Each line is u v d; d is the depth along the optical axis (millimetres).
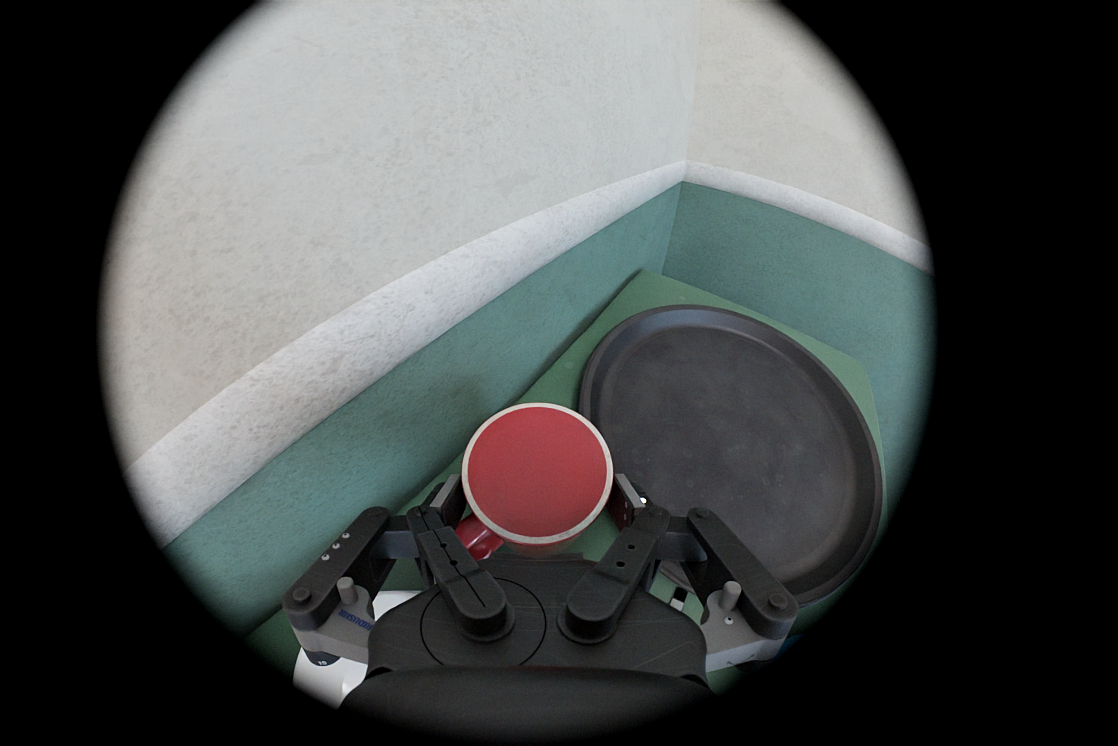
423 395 183
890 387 343
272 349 95
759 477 181
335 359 117
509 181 163
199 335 68
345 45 65
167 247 51
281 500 117
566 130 180
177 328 61
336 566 59
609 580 53
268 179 71
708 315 333
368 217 108
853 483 145
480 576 57
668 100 308
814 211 357
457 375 204
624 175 286
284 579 128
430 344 170
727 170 447
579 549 169
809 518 140
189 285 61
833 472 161
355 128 86
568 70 152
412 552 88
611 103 208
